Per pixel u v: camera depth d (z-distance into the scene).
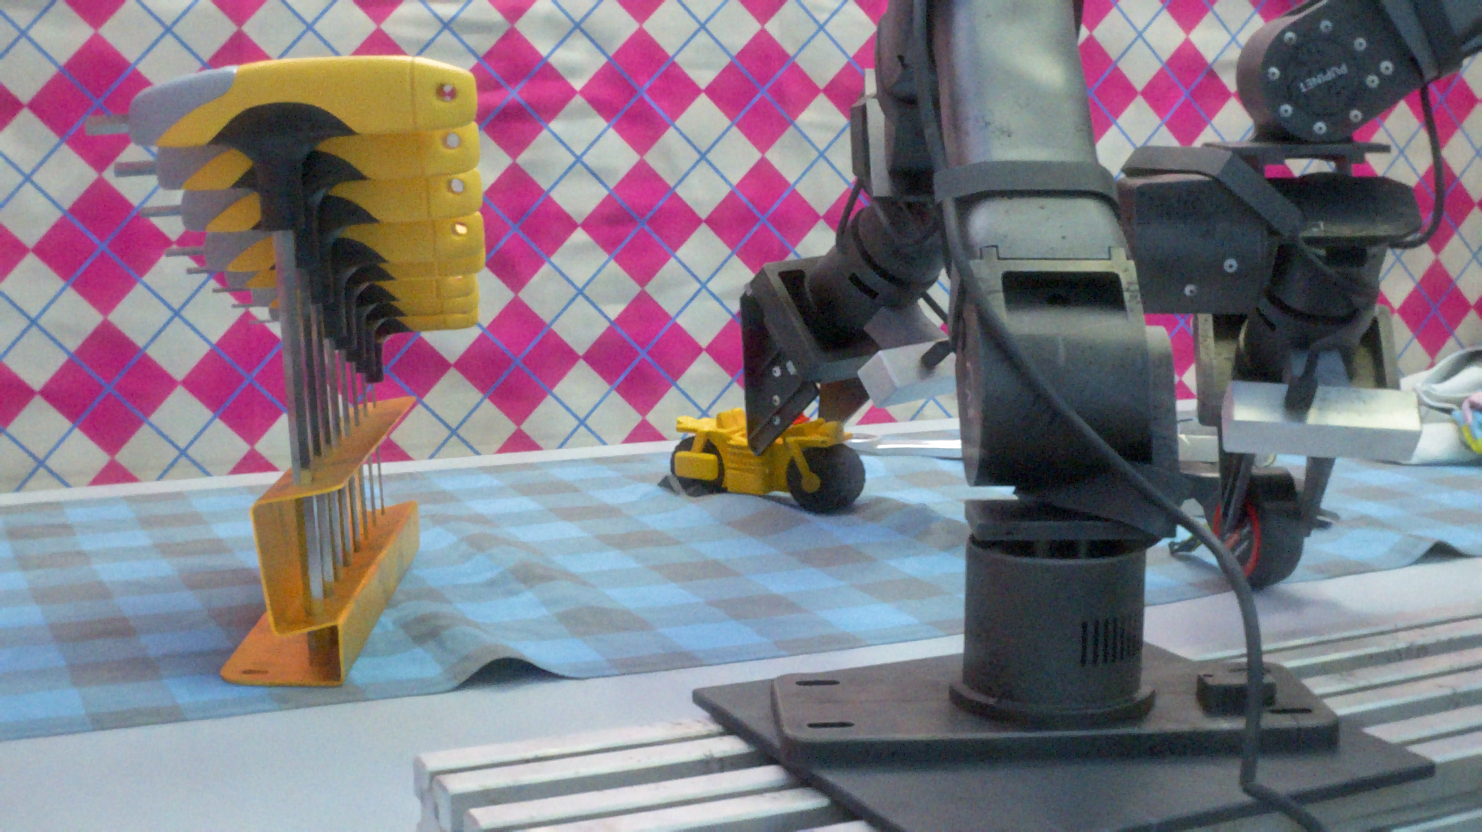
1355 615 1.016
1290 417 0.924
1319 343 0.894
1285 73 0.910
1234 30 1.676
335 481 0.903
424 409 1.444
